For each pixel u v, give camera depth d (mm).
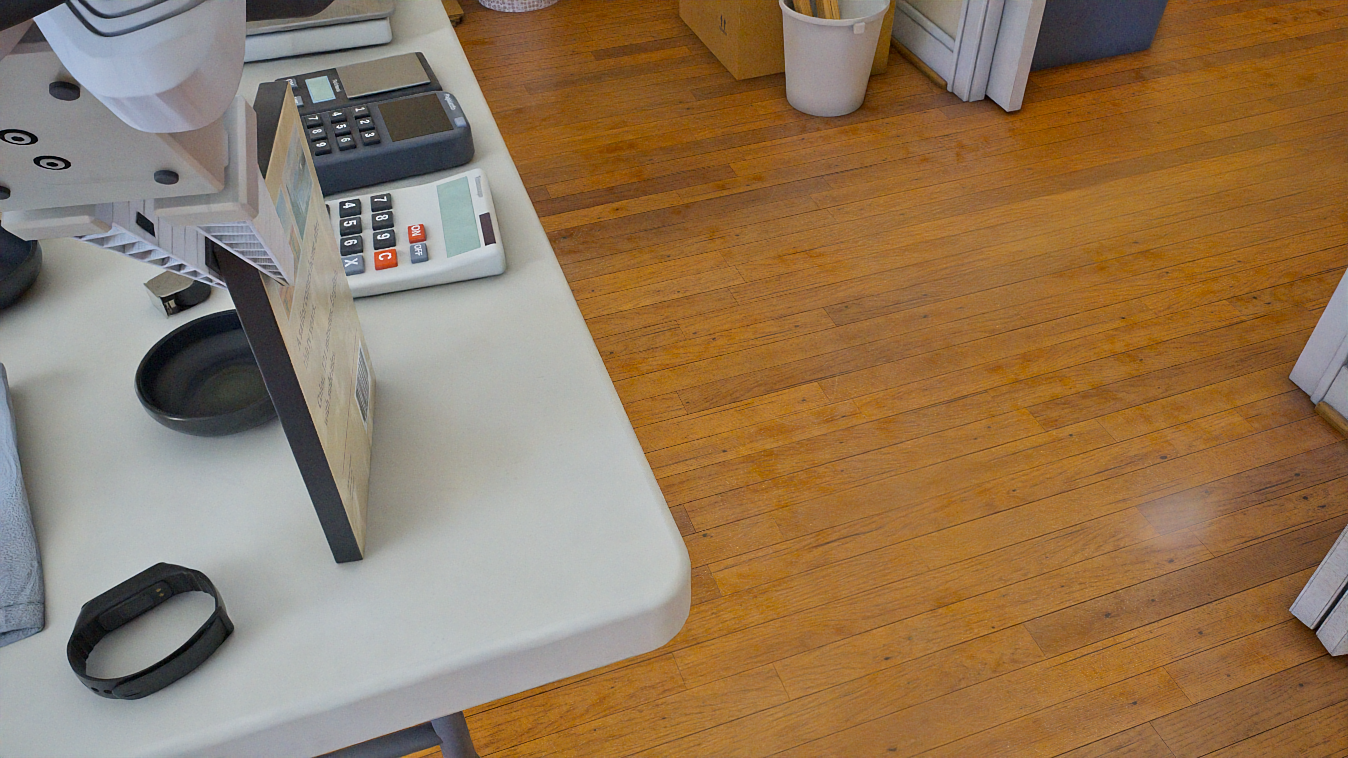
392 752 785
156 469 551
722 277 1885
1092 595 1361
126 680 441
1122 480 1509
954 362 1704
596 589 490
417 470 548
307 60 912
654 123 2309
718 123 2305
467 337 628
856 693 1261
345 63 907
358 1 920
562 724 1236
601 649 494
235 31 192
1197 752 1198
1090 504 1476
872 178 2126
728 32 2432
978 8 2221
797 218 2022
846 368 1697
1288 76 2430
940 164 2163
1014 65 2238
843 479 1518
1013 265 1899
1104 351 1719
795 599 1363
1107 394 1643
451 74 888
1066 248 1936
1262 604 1347
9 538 508
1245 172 2122
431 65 901
